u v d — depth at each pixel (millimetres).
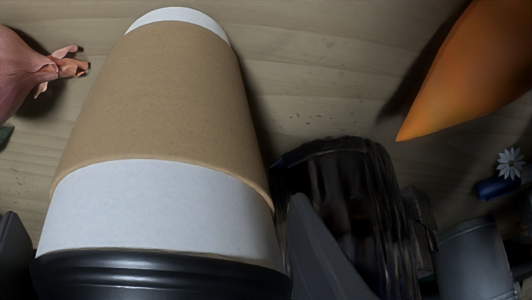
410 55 144
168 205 60
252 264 61
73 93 142
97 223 55
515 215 389
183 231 58
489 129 201
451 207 309
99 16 112
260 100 162
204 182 67
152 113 72
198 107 79
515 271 702
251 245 65
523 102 179
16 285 56
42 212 238
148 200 59
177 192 62
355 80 156
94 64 130
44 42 115
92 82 138
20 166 183
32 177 194
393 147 206
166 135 69
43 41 114
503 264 317
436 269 372
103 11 110
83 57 126
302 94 161
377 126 187
